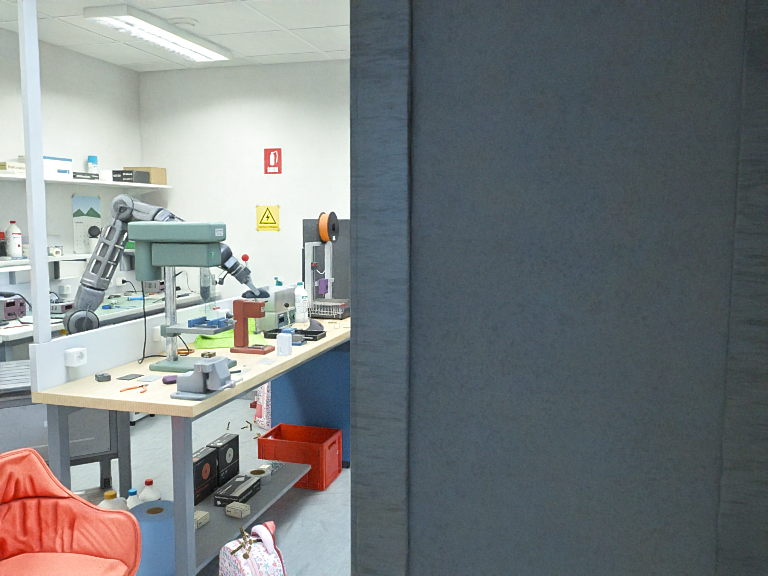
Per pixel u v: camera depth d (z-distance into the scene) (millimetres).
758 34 634
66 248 5035
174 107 5717
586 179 698
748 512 675
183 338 3368
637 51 674
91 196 5264
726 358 675
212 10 4027
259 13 4075
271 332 3647
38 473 2166
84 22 4290
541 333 725
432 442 769
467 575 773
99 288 3071
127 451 3062
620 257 696
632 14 672
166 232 2761
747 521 676
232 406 5583
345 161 5360
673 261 683
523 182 715
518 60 705
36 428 2879
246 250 5663
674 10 661
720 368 681
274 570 2297
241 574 2268
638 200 686
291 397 4274
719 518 685
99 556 2058
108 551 2055
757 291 654
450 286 747
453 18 719
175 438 2367
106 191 5434
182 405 2318
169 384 2597
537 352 728
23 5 2362
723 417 680
